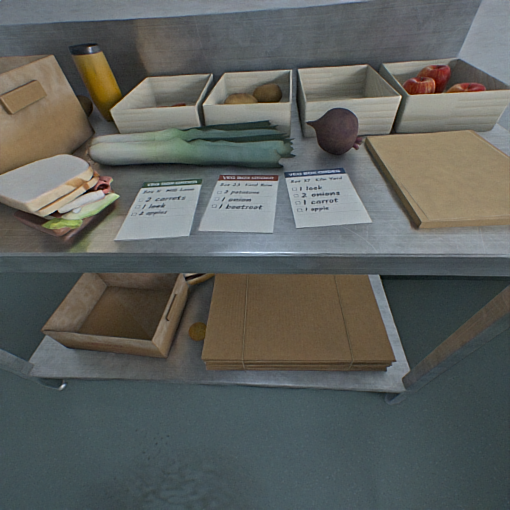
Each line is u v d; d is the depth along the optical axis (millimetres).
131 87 746
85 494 853
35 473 900
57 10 639
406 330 1152
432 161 429
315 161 476
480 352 1072
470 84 501
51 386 1025
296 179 434
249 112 514
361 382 838
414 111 500
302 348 817
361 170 446
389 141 486
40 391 1076
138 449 921
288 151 444
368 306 903
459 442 882
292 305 925
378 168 447
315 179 431
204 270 362
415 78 571
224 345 840
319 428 927
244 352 820
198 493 834
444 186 379
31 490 871
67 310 966
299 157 489
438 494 803
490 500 790
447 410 943
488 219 329
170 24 639
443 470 838
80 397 1049
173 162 489
